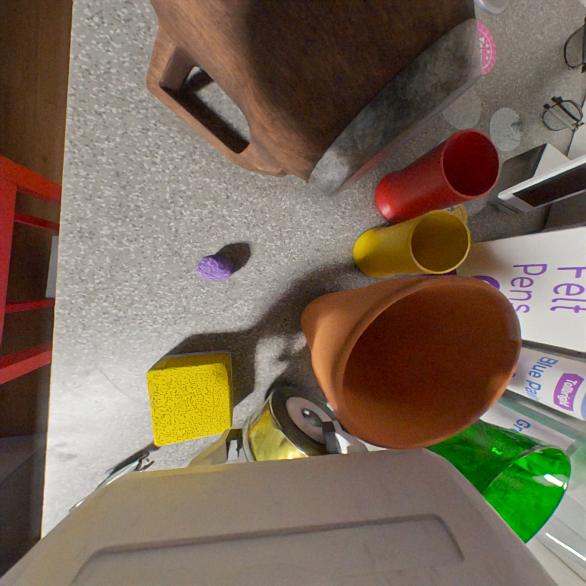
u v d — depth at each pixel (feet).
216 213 0.573
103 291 0.525
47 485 0.559
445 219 0.555
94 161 0.480
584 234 0.450
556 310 0.506
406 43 0.253
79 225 0.490
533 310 0.546
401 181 0.608
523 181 0.758
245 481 0.326
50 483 0.560
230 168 0.565
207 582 0.210
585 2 1.003
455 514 0.257
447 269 0.557
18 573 0.213
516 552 0.215
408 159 0.725
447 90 0.288
